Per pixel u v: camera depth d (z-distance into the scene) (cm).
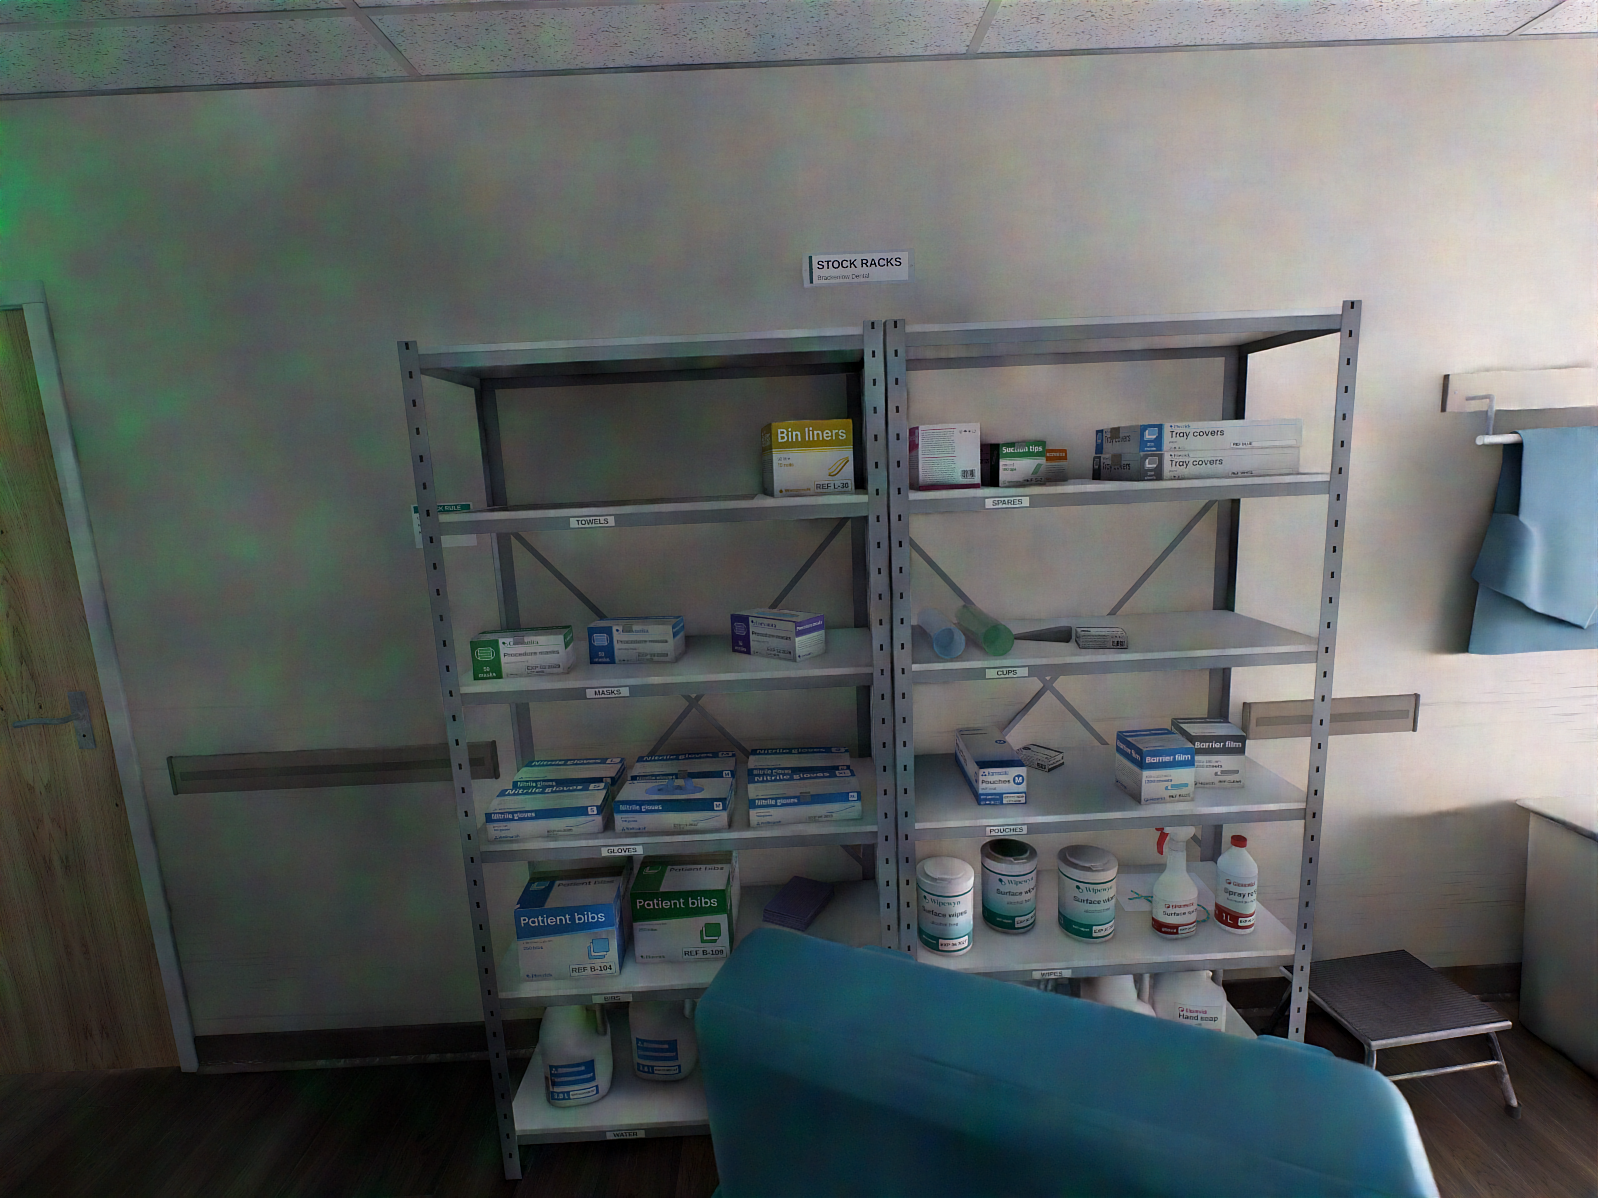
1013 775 164.9
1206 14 158.2
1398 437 187.6
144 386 179.4
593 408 182.4
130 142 170.5
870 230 176.9
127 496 183.6
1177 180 176.5
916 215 176.6
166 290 175.9
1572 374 184.1
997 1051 65.4
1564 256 181.1
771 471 156.0
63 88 165.7
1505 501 183.8
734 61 168.4
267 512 185.0
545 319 178.8
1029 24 159.2
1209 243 179.0
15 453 181.6
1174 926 171.1
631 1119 171.5
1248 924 171.8
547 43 158.0
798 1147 71.8
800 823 161.8
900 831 159.6
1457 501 190.6
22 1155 184.2
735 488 186.4
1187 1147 56.6
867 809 166.9
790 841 159.7
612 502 168.2
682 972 168.3
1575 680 199.4
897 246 177.7
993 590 192.0
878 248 177.6
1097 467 170.0
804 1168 72.3
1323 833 205.3
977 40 163.5
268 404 180.7
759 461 185.4
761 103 171.9
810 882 196.3
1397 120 175.2
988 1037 66.9
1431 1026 173.6
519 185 173.7
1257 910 181.1
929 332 142.9
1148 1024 66.5
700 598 190.8
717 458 185.0
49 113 169.1
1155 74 172.5
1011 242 178.0
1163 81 172.8
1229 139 175.2
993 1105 62.1
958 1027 68.2
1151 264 179.5
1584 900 183.9
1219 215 178.0
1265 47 171.4
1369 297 181.8
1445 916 210.3
